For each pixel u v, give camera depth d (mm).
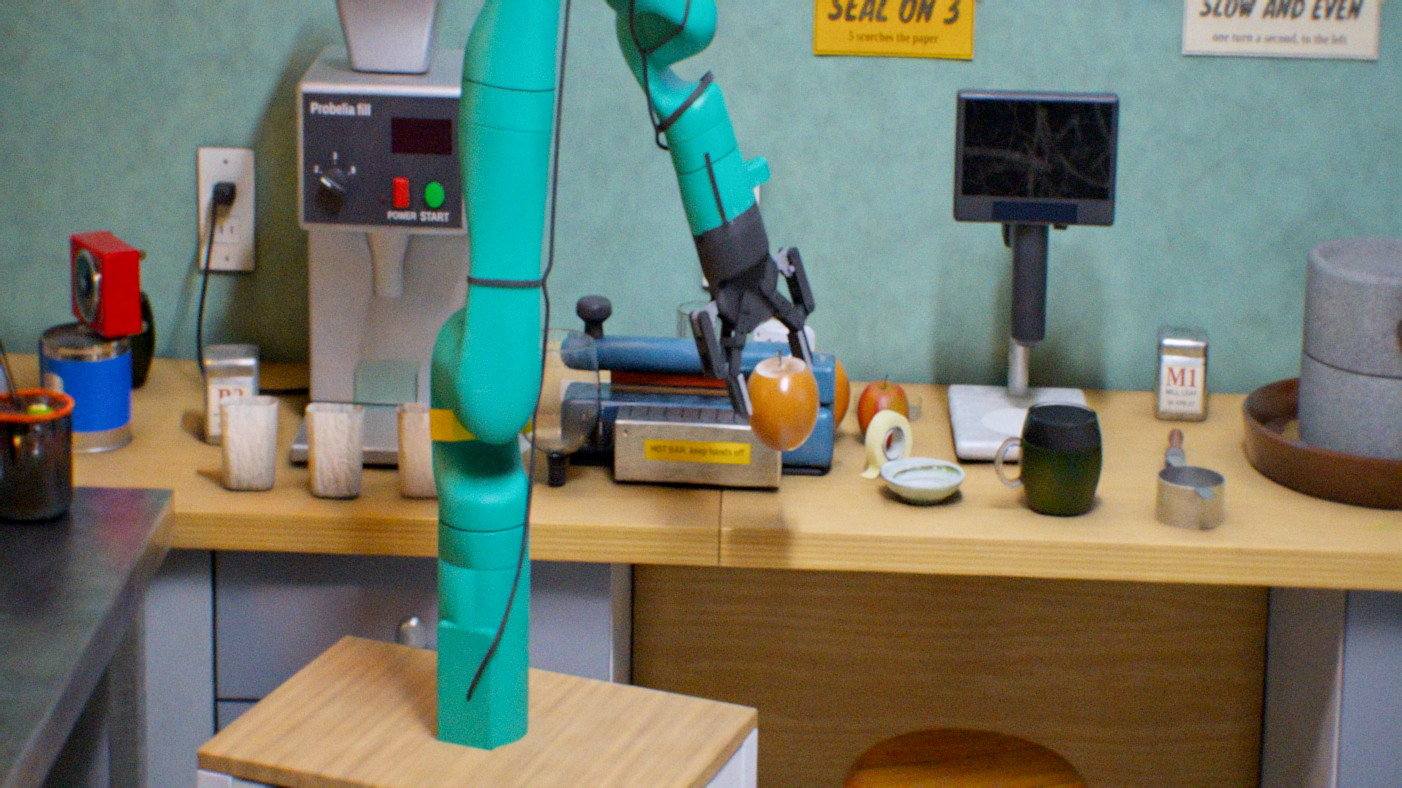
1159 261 3885
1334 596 3502
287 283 3915
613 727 3116
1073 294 3896
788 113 3860
